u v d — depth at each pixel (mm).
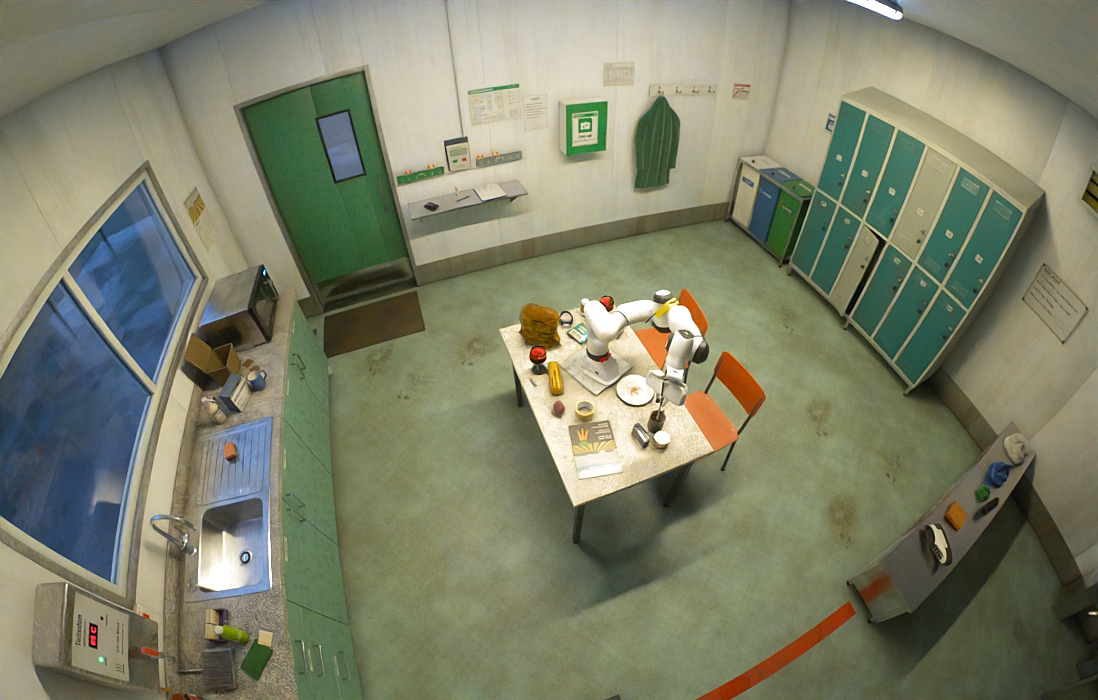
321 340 3720
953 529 1691
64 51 538
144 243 5837
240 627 1305
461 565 2354
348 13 2274
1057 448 1623
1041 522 1721
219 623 1300
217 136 2499
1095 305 1210
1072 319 1427
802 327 3516
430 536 2483
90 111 1235
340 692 1516
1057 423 1628
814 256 3587
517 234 4113
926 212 2277
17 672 397
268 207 3064
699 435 2033
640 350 2439
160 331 4032
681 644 1953
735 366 2262
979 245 1906
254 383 2112
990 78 1516
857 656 1691
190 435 1913
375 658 1965
